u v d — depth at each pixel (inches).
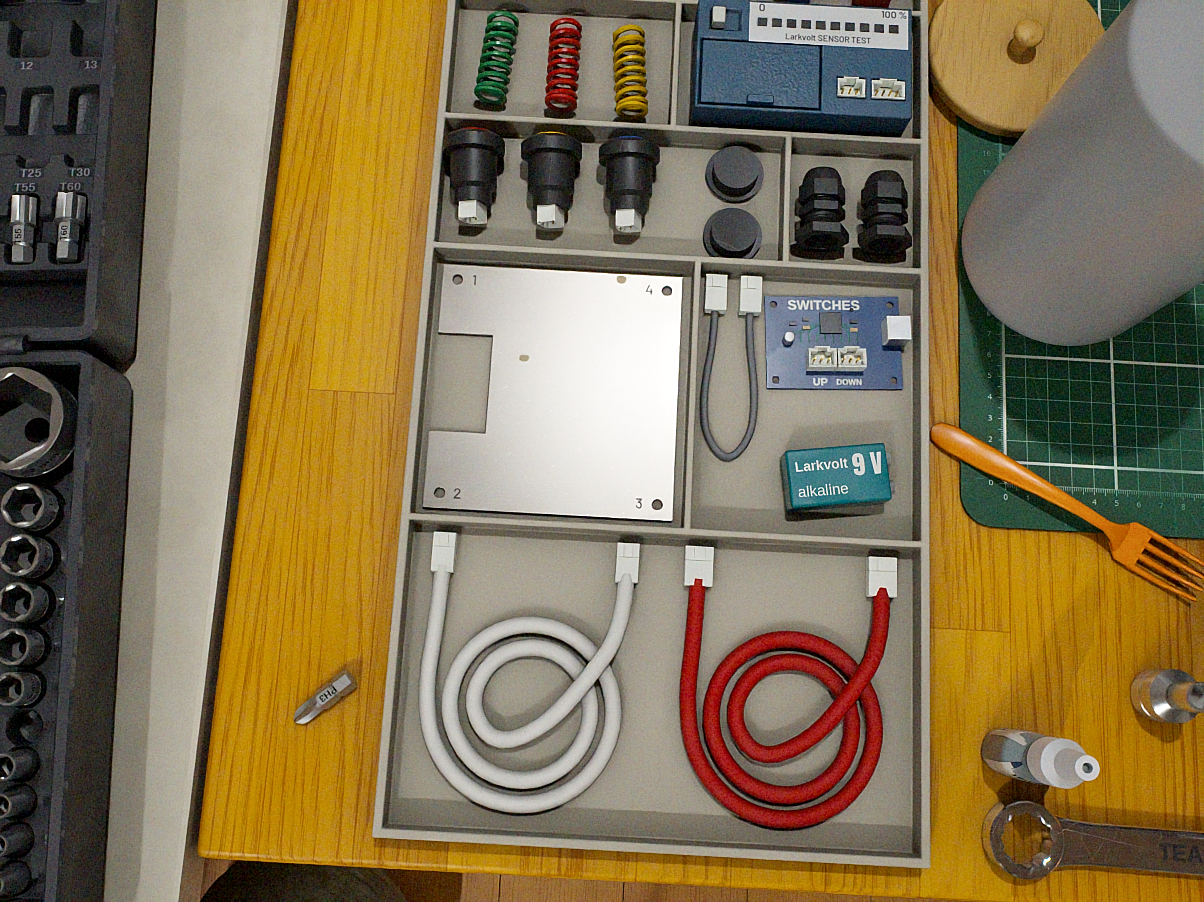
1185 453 19.98
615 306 20.28
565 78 20.63
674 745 18.88
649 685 19.07
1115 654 19.37
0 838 17.21
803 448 19.91
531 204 20.76
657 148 20.15
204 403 19.87
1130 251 16.01
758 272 20.39
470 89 21.20
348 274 20.58
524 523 19.08
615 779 18.76
